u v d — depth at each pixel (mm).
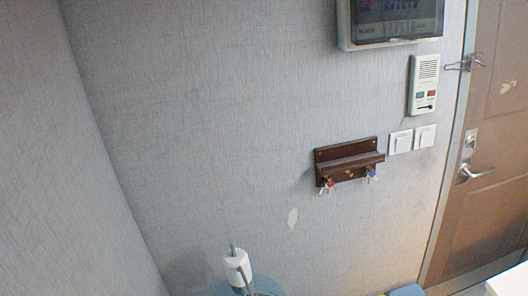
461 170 1304
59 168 637
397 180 1256
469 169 1327
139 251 1066
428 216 1408
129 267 930
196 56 882
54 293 505
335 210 1262
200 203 1119
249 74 938
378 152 1131
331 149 1102
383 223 1360
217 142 1021
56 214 585
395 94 1066
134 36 820
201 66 898
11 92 494
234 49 894
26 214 482
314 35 918
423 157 1228
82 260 648
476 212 1492
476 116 1191
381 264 1503
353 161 1073
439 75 1064
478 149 1281
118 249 880
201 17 834
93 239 732
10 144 472
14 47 516
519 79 1151
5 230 417
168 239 1168
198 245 1210
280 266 1356
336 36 932
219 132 1006
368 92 1042
